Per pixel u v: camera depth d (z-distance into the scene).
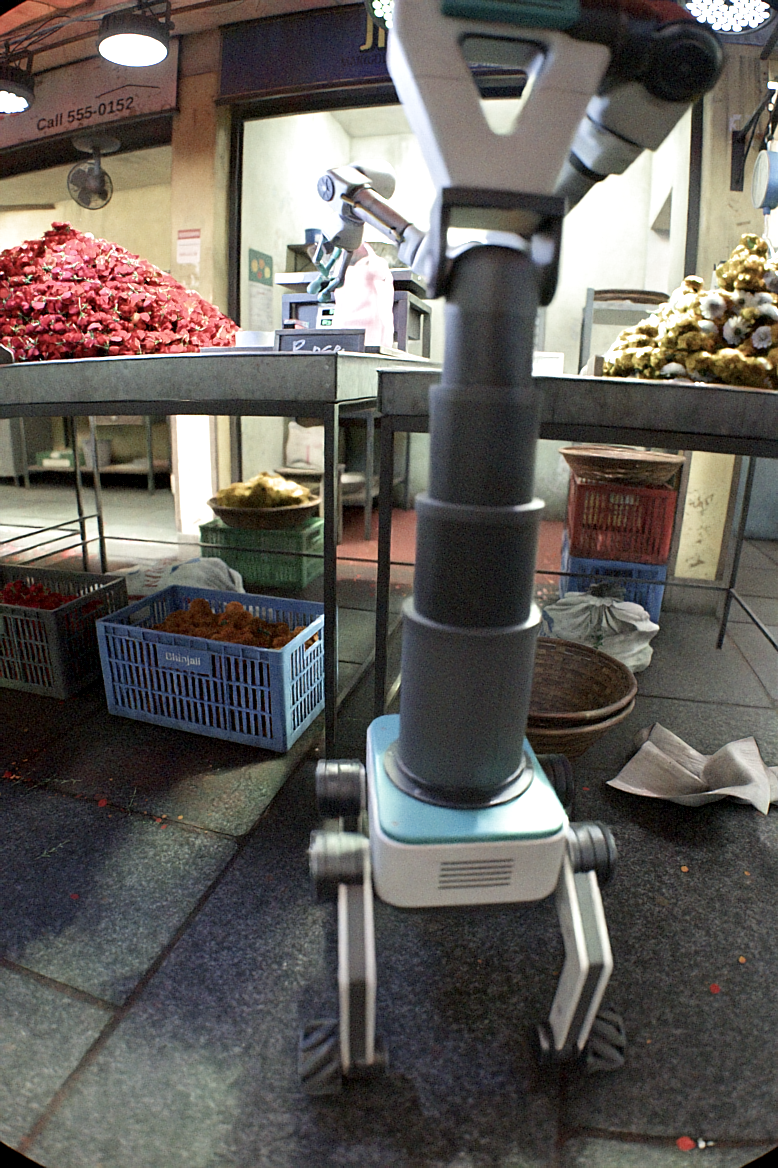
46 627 1.646
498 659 0.694
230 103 2.384
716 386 0.916
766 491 4.049
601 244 3.859
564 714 1.287
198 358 1.127
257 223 2.970
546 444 4.350
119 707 1.637
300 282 1.705
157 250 5.095
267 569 3.041
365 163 1.012
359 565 3.198
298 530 3.051
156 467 5.261
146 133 2.680
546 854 0.701
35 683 1.725
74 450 2.657
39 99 2.550
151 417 5.025
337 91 2.434
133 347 1.350
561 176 0.722
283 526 2.756
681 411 0.948
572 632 1.904
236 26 2.258
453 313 0.629
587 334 2.614
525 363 0.636
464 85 0.546
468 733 0.720
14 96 1.818
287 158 3.156
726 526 2.452
